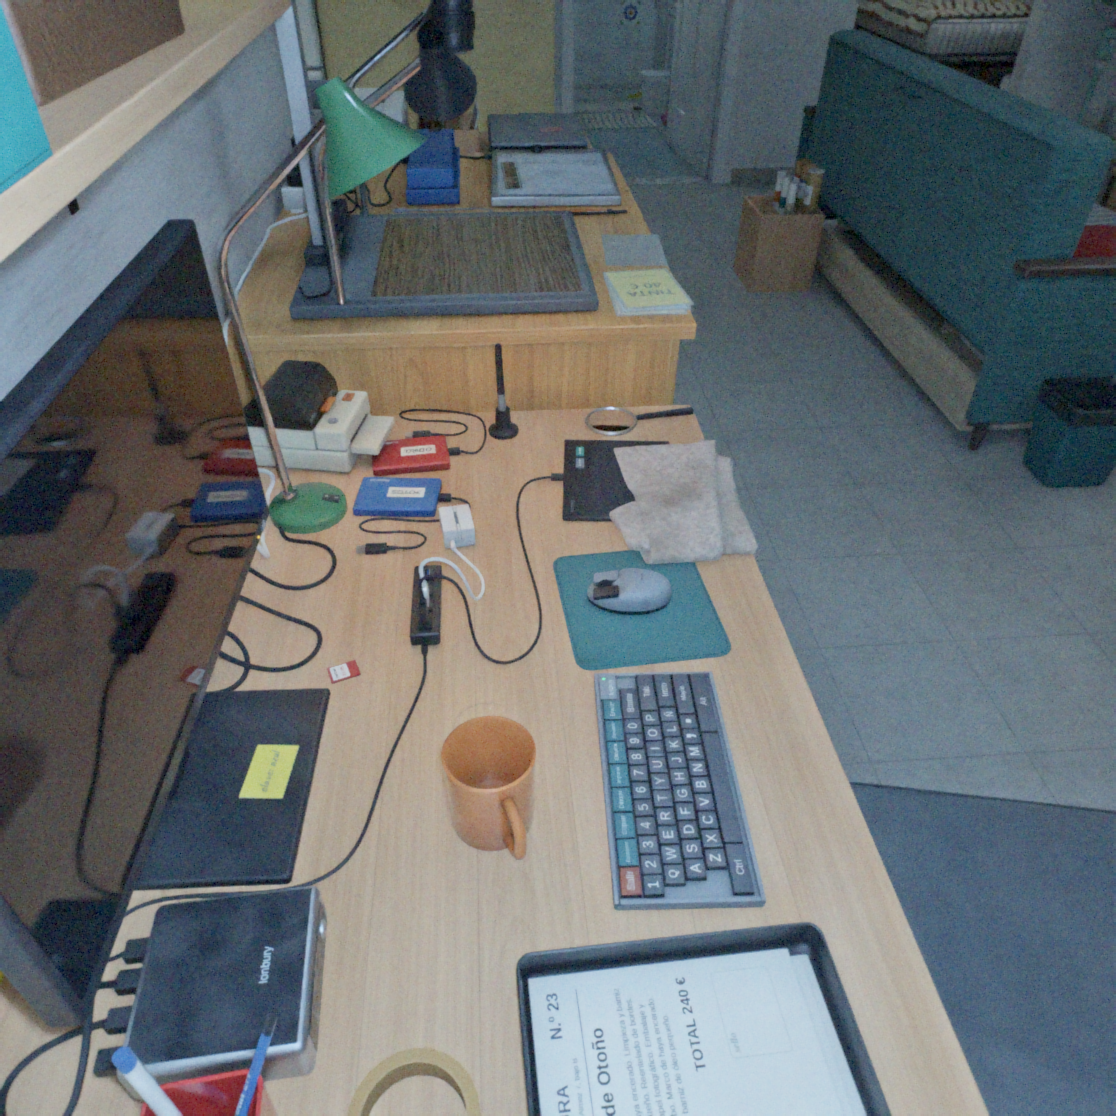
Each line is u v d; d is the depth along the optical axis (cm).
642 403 142.6
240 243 149.6
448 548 110.4
